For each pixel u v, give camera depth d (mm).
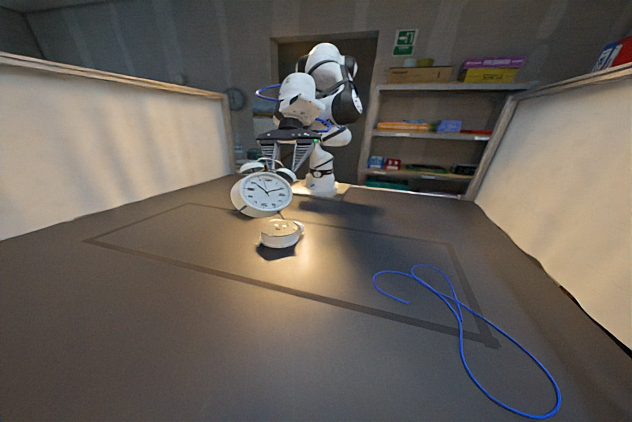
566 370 334
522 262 606
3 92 576
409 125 1599
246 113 2273
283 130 495
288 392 294
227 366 322
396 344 365
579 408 289
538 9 1396
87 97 728
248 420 265
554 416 280
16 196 628
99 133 779
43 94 638
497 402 290
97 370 311
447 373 324
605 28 1356
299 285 489
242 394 290
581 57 1440
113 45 2336
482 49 1554
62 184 721
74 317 391
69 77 681
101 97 760
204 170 1265
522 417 278
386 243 678
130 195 918
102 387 292
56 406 271
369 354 347
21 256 551
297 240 676
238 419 266
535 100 789
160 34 2142
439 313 429
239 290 468
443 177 1654
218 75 2170
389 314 422
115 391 288
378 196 1127
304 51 2794
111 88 785
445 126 1545
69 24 2366
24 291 444
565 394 304
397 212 926
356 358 340
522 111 854
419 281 511
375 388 302
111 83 782
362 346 359
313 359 336
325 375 316
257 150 2438
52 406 271
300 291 471
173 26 2073
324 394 293
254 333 374
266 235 618
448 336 382
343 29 1723
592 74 518
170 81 2345
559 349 367
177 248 610
